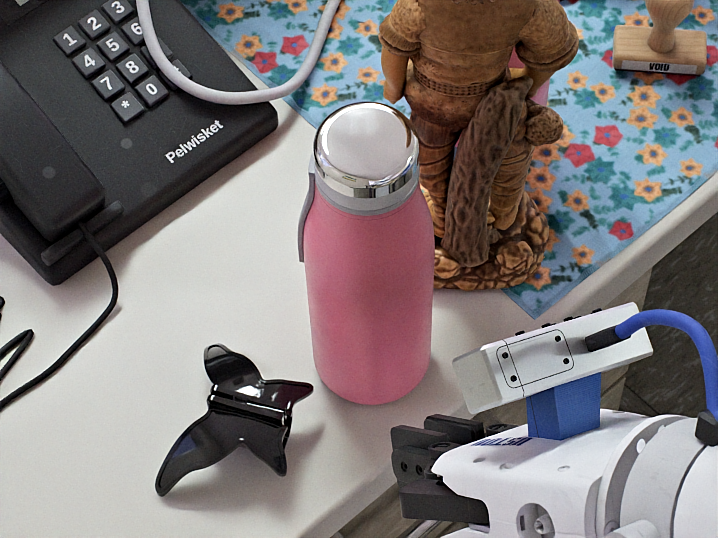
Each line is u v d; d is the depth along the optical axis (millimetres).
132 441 983
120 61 1083
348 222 842
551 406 706
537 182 1078
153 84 1077
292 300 1034
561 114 1107
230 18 1158
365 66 1133
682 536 621
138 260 1052
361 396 978
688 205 1067
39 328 1026
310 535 956
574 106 1111
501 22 849
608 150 1090
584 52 1136
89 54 1077
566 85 1120
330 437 982
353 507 976
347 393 980
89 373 1008
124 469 973
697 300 1916
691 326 652
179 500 962
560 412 706
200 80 1088
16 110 1017
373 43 1143
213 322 1026
